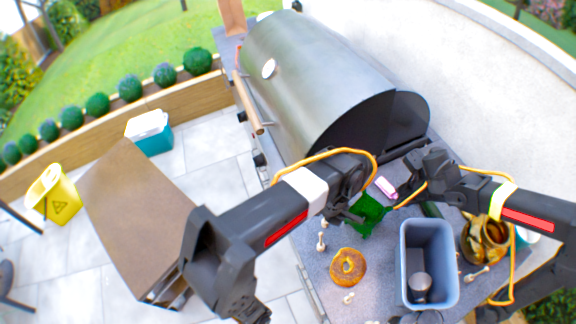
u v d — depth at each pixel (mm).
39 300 1250
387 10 857
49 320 1154
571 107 340
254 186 1884
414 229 544
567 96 343
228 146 2177
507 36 440
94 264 1511
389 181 762
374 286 567
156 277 1046
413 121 734
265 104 855
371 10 950
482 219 539
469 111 682
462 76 658
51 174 1558
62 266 1482
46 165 1986
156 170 1492
